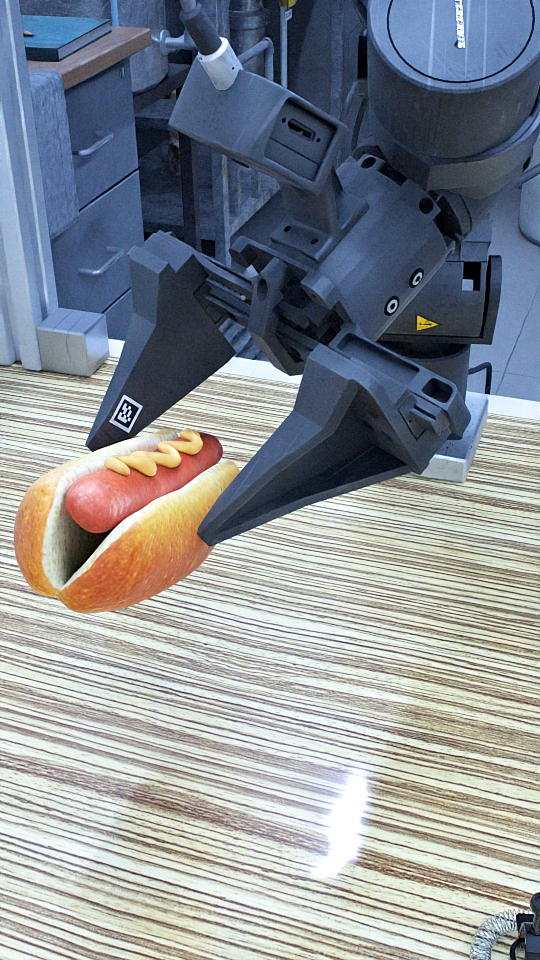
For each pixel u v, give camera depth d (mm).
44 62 1719
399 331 653
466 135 391
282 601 608
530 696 545
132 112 1953
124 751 521
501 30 370
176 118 384
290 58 3509
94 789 502
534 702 542
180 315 465
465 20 372
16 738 529
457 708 539
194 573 630
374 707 541
